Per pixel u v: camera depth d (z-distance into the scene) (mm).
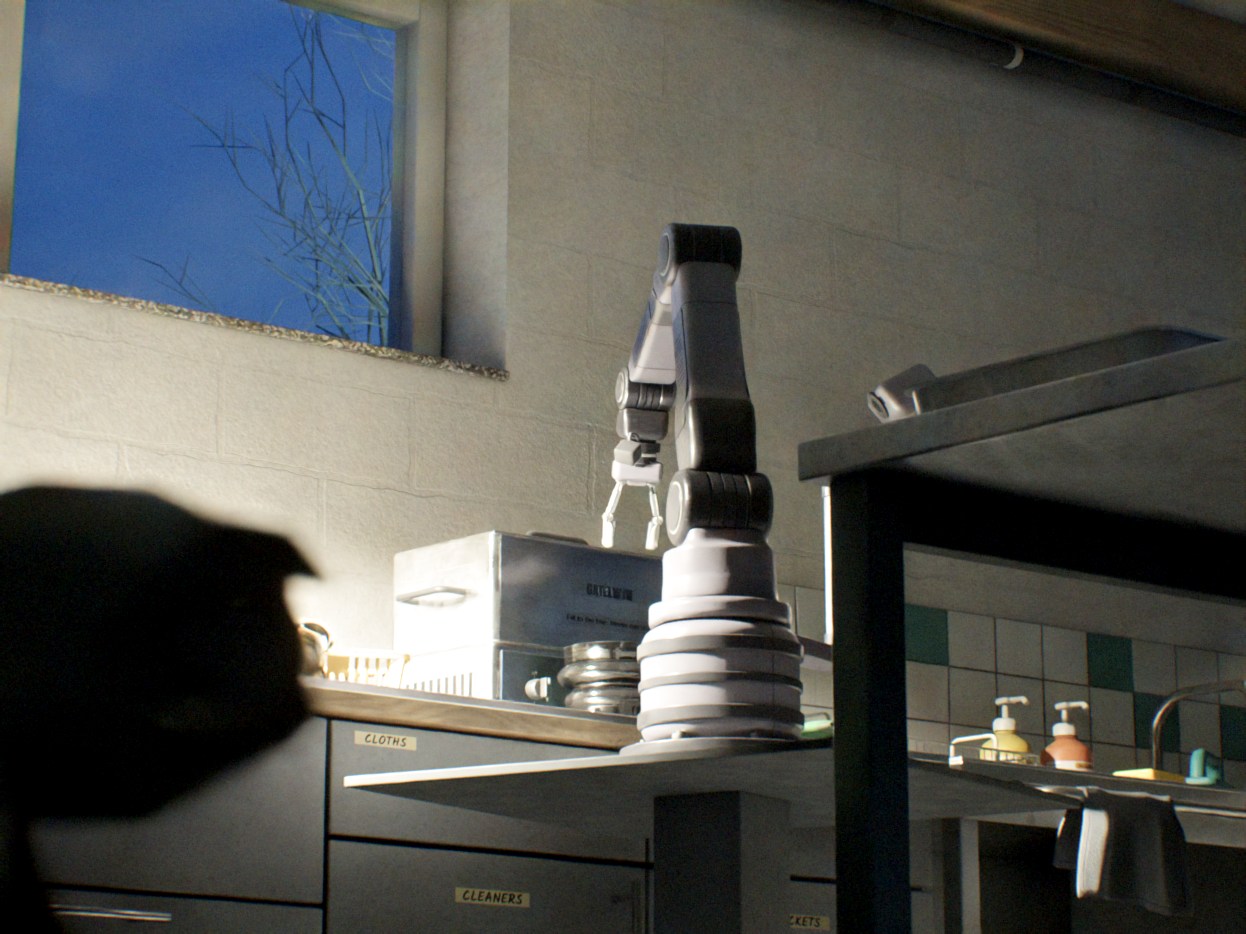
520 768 3400
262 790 3652
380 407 4640
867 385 5238
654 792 3539
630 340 4953
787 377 5135
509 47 4936
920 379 4101
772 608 3595
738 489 3642
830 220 5269
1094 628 5435
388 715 3754
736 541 3626
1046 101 5655
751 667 3553
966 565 5284
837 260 5259
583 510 4825
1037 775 4372
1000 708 5249
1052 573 2650
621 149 5028
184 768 329
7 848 327
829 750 3240
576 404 4861
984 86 5566
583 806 3652
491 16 4984
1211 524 2686
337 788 3713
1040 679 5325
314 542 4520
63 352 4342
